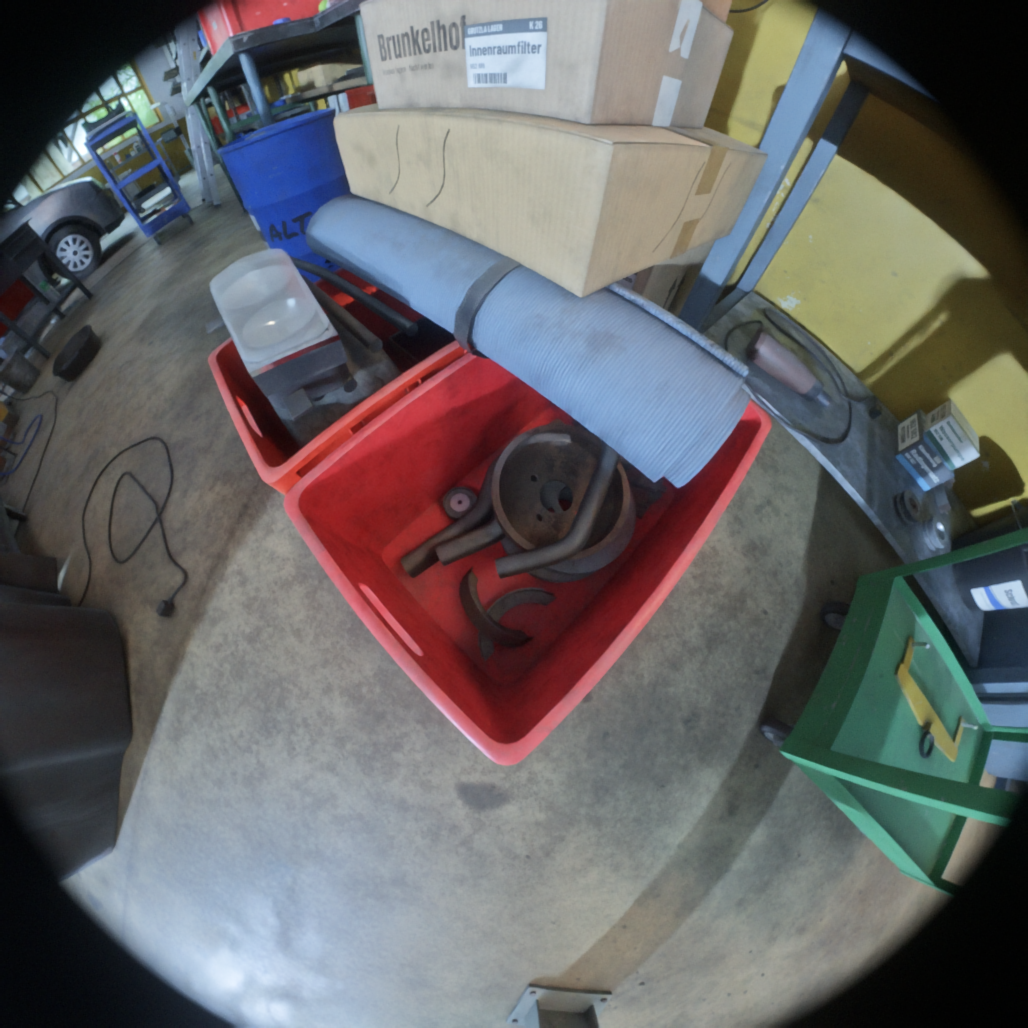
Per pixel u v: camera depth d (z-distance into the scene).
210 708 0.497
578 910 0.382
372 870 0.405
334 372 0.358
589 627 0.437
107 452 0.729
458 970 0.313
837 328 0.709
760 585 0.635
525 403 0.657
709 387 0.259
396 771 0.491
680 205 0.251
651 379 0.270
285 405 0.326
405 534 0.645
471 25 0.123
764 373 0.641
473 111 0.196
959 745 0.284
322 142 0.530
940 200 0.252
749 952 0.289
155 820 0.363
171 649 0.533
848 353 0.727
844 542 0.677
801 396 0.624
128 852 0.301
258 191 0.553
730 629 0.600
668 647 0.589
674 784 0.485
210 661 0.536
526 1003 0.269
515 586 0.615
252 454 0.365
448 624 0.585
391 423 0.398
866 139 0.291
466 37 0.135
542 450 0.572
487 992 0.288
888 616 0.411
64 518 0.628
